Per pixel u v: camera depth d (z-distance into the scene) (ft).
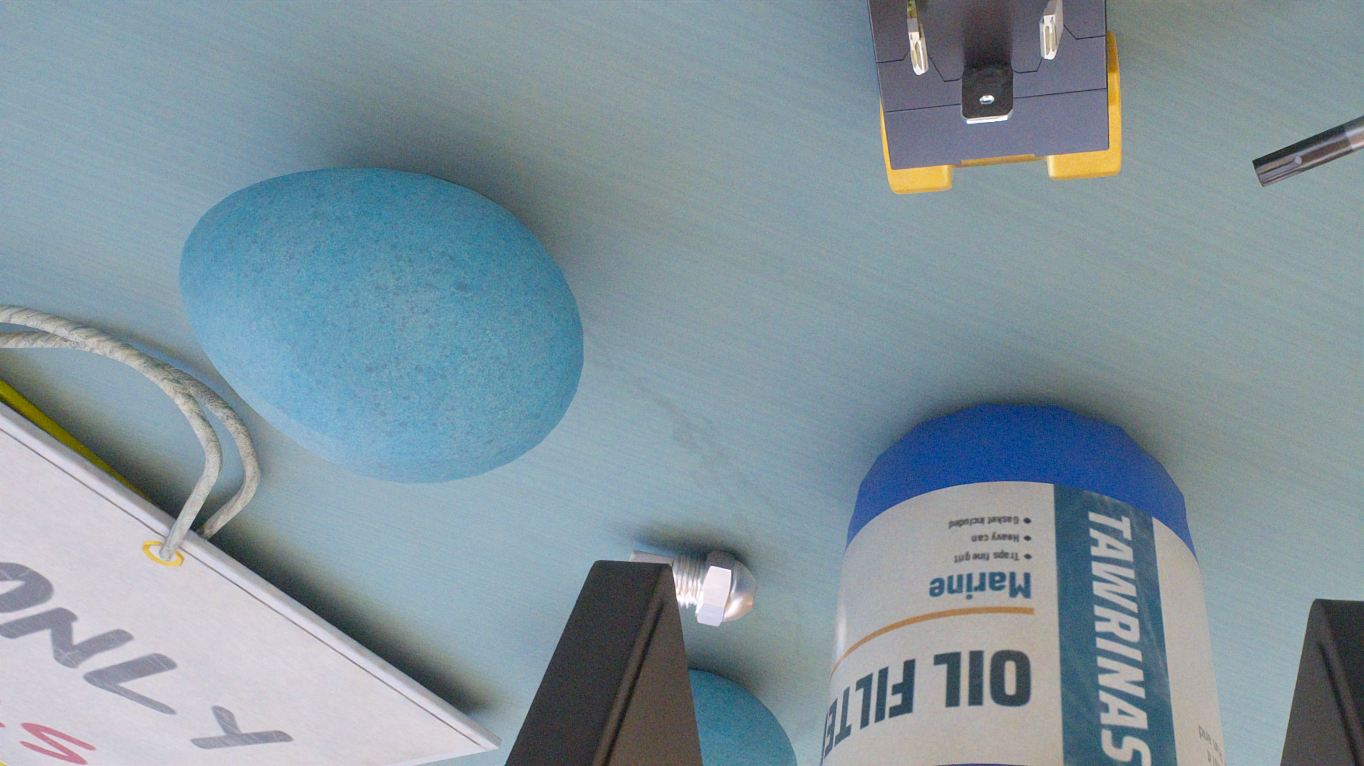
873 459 0.949
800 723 1.283
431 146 0.795
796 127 0.735
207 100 0.799
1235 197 0.718
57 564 1.223
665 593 0.219
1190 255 0.754
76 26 0.773
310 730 1.415
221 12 0.746
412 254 0.694
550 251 0.845
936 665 0.722
